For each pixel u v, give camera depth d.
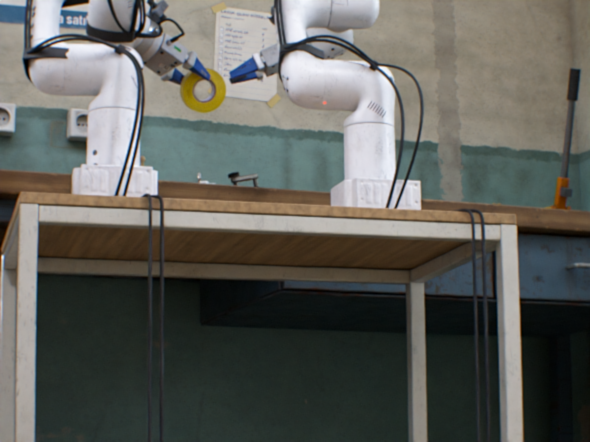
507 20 3.496
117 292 3.029
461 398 3.263
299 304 2.693
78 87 2.175
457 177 3.364
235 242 2.212
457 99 3.404
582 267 2.722
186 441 3.021
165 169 3.117
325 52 2.651
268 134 3.217
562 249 2.753
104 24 2.421
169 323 3.056
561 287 2.736
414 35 3.395
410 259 2.377
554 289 2.730
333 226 2.026
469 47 3.443
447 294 2.648
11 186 2.360
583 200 3.464
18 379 1.872
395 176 2.148
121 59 2.174
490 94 3.439
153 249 2.264
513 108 3.454
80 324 2.988
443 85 3.397
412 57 3.382
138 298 3.043
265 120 3.221
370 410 3.180
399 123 3.337
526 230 2.720
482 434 3.265
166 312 3.058
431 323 2.990
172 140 3.135
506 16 3.498
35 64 2.165
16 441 1.856
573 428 3.351
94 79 2.169
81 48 2.175
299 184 3.221
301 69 2.264
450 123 3.385
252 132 3.204
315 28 2.645
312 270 2.427
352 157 2.259
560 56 3.532
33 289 1.900
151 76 3.145
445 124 3.379
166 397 3.024
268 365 3.116
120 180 2.045
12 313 2.282
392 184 2.151
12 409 2.253
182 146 3.140
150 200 1.930
